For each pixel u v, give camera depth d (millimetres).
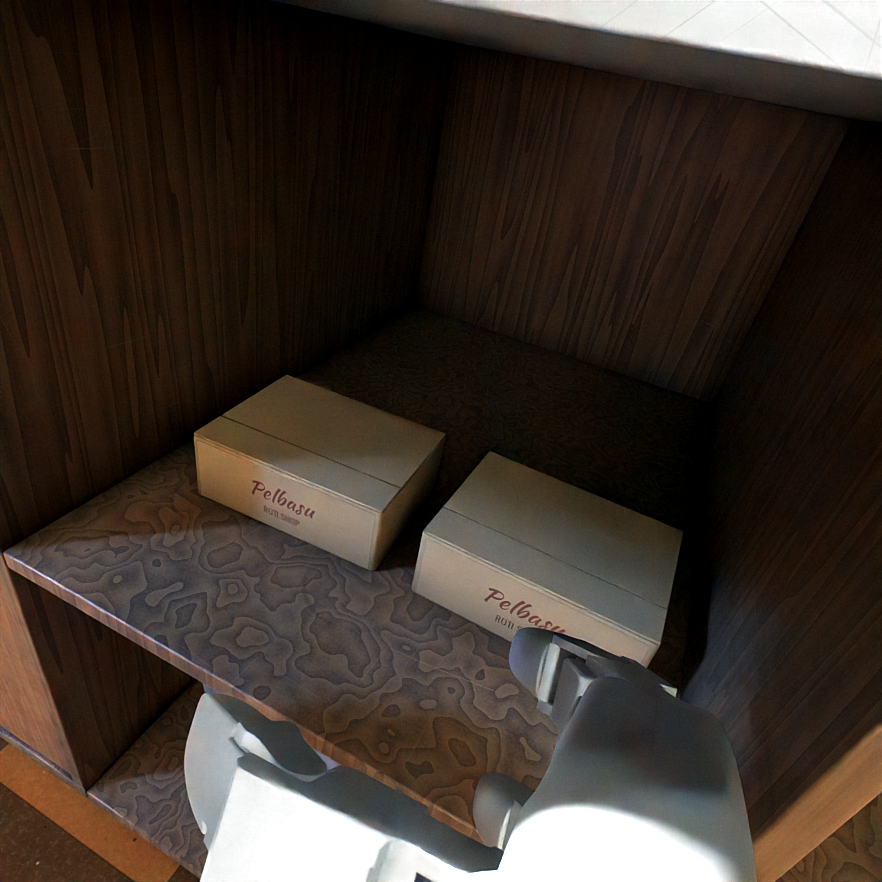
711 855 89
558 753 112
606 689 135
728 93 662
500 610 457
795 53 105
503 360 912
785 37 104
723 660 391
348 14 523
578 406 825
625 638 413
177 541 499
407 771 373
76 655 582
